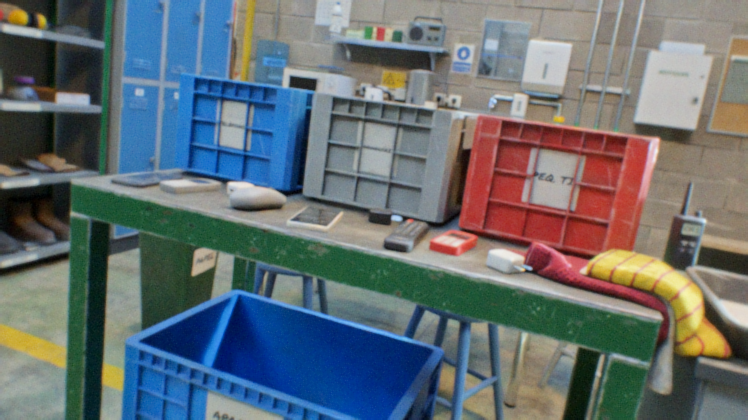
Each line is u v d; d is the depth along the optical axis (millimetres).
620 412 722
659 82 3557
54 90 2860
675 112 3547
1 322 2092
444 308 789
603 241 939
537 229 975
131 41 2804
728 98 3556
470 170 997
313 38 4545
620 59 3763
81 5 2820
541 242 963
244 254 899
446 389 2054
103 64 2820
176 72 3146
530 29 3941
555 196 955
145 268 2063
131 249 3118
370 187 1077
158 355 1101
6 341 1960
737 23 3503
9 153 2781
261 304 1459
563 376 2296
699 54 3475
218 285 2773
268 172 1155
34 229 2713
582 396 1278
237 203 946
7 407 1600
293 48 4620
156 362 1123
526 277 789
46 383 1743
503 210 992
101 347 1099
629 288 742
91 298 1050
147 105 2988
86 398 1088
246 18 4618
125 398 1150
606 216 932
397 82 4337
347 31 4271
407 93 4049
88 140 2923
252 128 1143
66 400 1097
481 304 769
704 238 3547
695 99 3470
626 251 917
